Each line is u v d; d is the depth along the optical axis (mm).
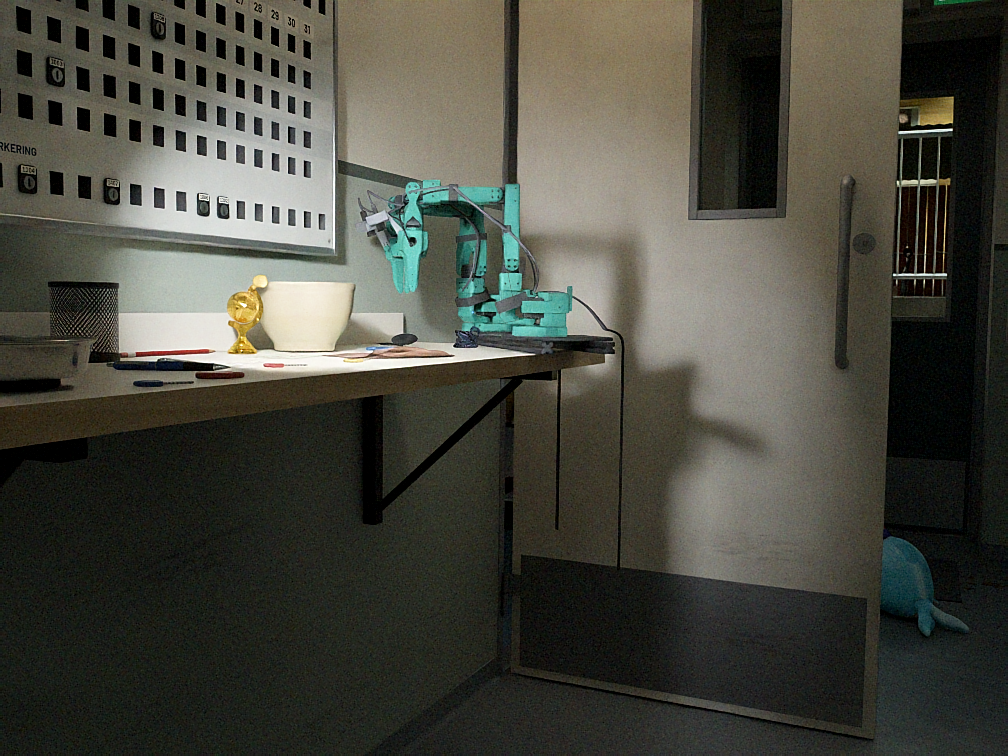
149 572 1461
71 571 1328
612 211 2460
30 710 1276
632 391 2464
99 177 1289
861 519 2246
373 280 1998
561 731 2307
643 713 2415
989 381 3927
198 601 1560
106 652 1390
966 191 4287
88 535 1353
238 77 1531
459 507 2395
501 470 2606
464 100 2336
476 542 2491
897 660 2802
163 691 1496
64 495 1313
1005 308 3888
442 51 2227
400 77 2064
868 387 2223
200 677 1571
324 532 1873
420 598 2232
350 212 1912
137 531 1436
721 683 2408
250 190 1568
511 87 4668
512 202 1640
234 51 1520
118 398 790
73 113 1247
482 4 2404
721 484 2381
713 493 2391
